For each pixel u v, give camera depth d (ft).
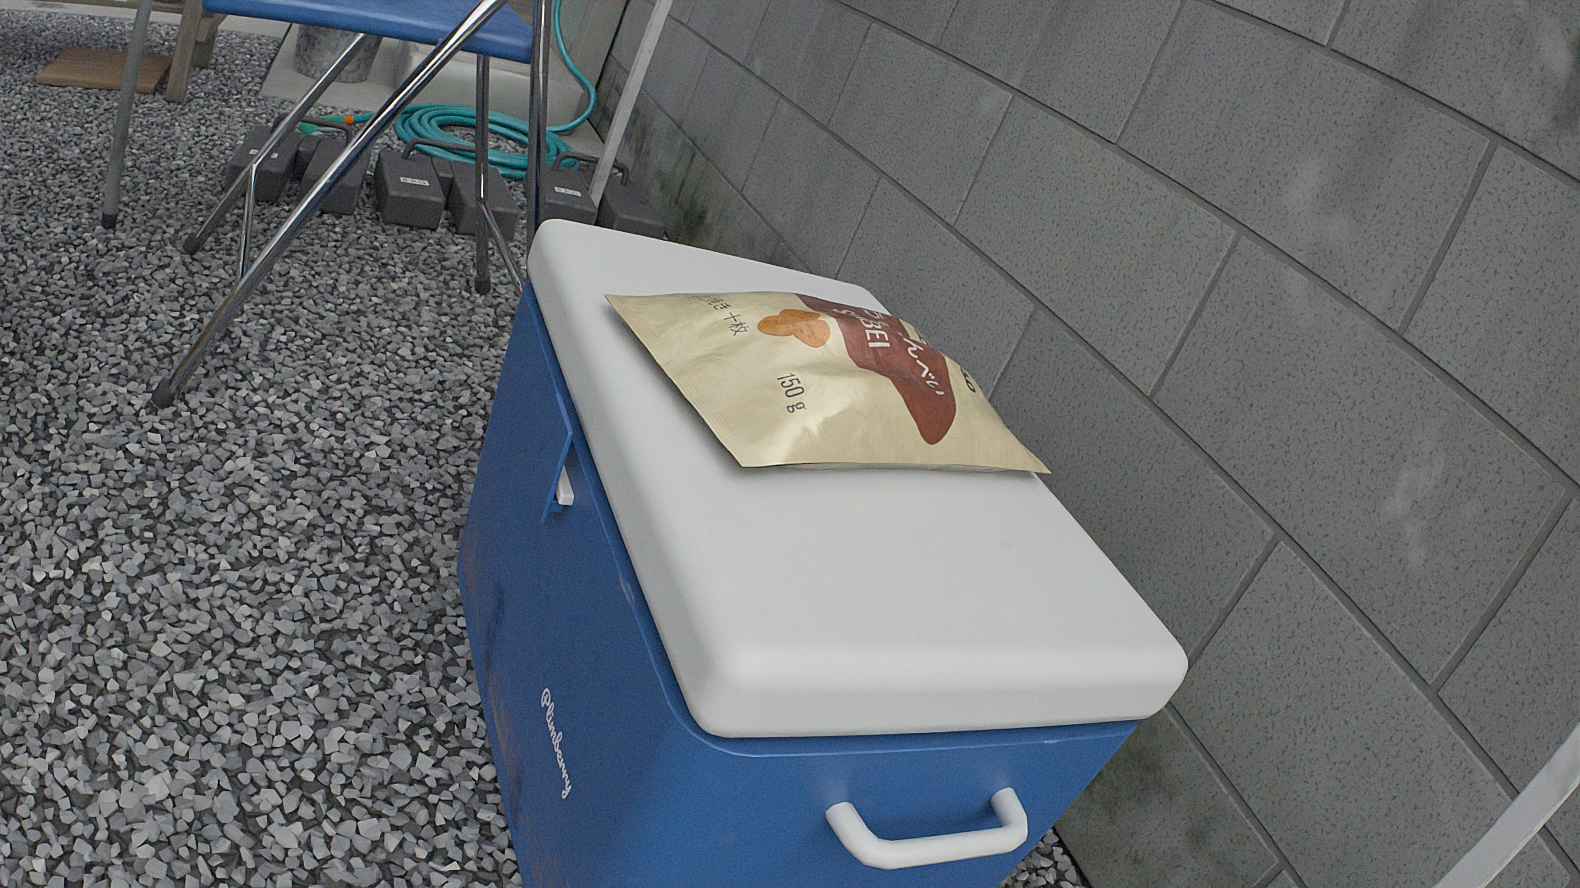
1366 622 2.277
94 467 2.801
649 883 1.740
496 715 2.554
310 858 2.091
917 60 4.297
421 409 3.888
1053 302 3.444
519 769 2.331
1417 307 2.202
